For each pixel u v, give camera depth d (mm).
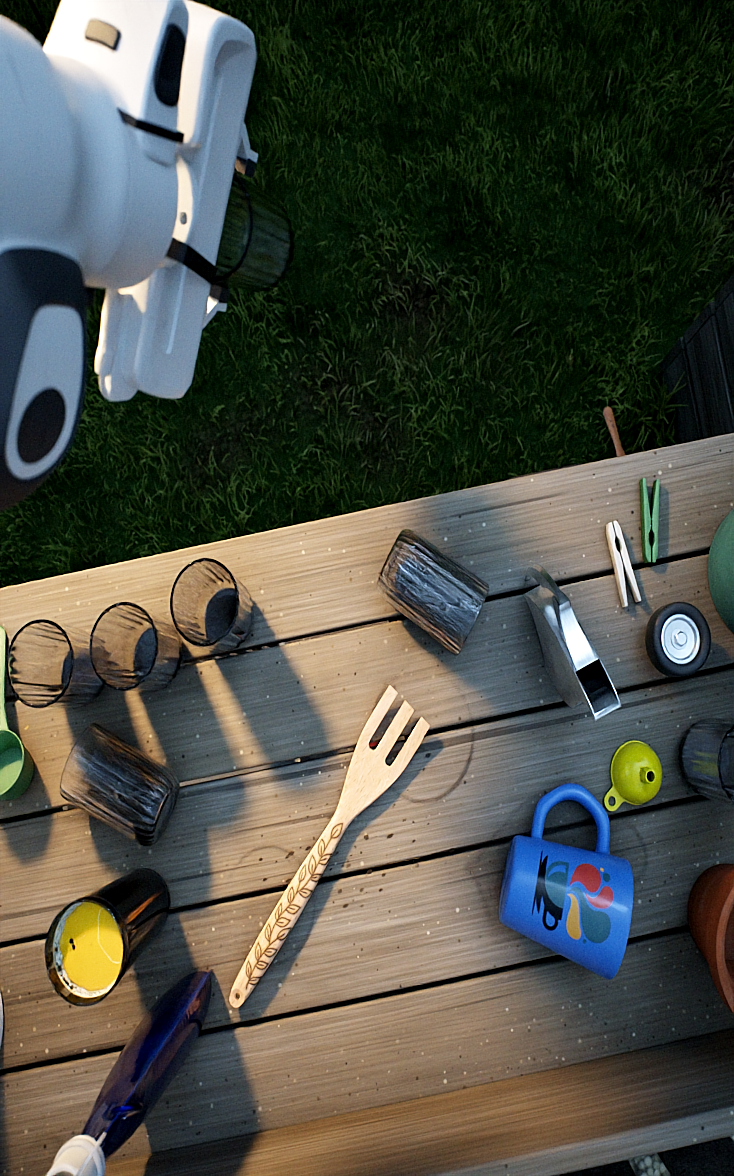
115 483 1606
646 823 719
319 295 1647
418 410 1572
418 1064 698
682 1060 659
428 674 739
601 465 761
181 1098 698
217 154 458
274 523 1590
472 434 1605
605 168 1647
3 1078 702
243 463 1606
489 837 721
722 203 1644
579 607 744
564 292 1638
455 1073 696
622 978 703
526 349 1624
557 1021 700
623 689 830
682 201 1646
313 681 740
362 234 1623
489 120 1688
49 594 755
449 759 730
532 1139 593
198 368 1613
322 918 715
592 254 1645
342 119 1695
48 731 739
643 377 1613
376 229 1639
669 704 732
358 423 1612
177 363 496
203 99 410
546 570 749
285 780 730
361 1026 703
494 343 1627
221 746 734
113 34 356
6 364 303
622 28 1709
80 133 319
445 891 716
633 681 735
